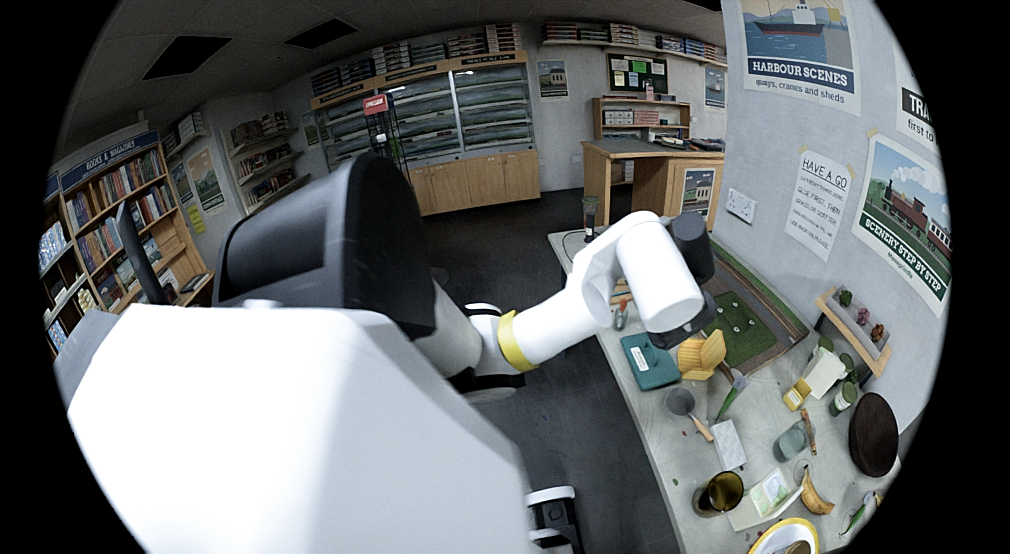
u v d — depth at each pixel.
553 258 2.496
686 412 0.451
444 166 3.302
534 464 1.054
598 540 0.684
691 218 0.226
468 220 3.460
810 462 0.203
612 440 1.082
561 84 3.235
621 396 1.278
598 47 2.960
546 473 1.006
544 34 2.742
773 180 0.624
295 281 0.112
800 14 0.228
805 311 0.525
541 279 2.259
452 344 0.271
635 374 0.548
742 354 0.480
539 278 2.274
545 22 2.774
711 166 2.004
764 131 0.604
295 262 0.128
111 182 0.505
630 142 2.290
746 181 0.762
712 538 0.206
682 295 0.205
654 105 3.382
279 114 2.644
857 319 0.275
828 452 0.185
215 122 1.810
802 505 0.140
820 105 0.330
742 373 0.455
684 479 0.332
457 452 0.053
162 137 1.531
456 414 0.065
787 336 0.477
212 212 2.261
